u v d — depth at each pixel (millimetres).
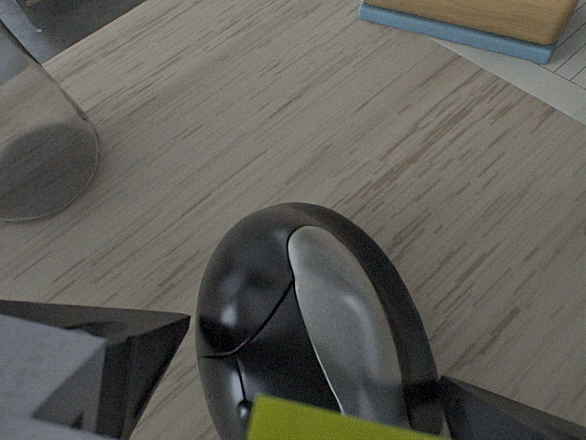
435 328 158
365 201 187
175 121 223
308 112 215
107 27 267
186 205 197
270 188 196
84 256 191
